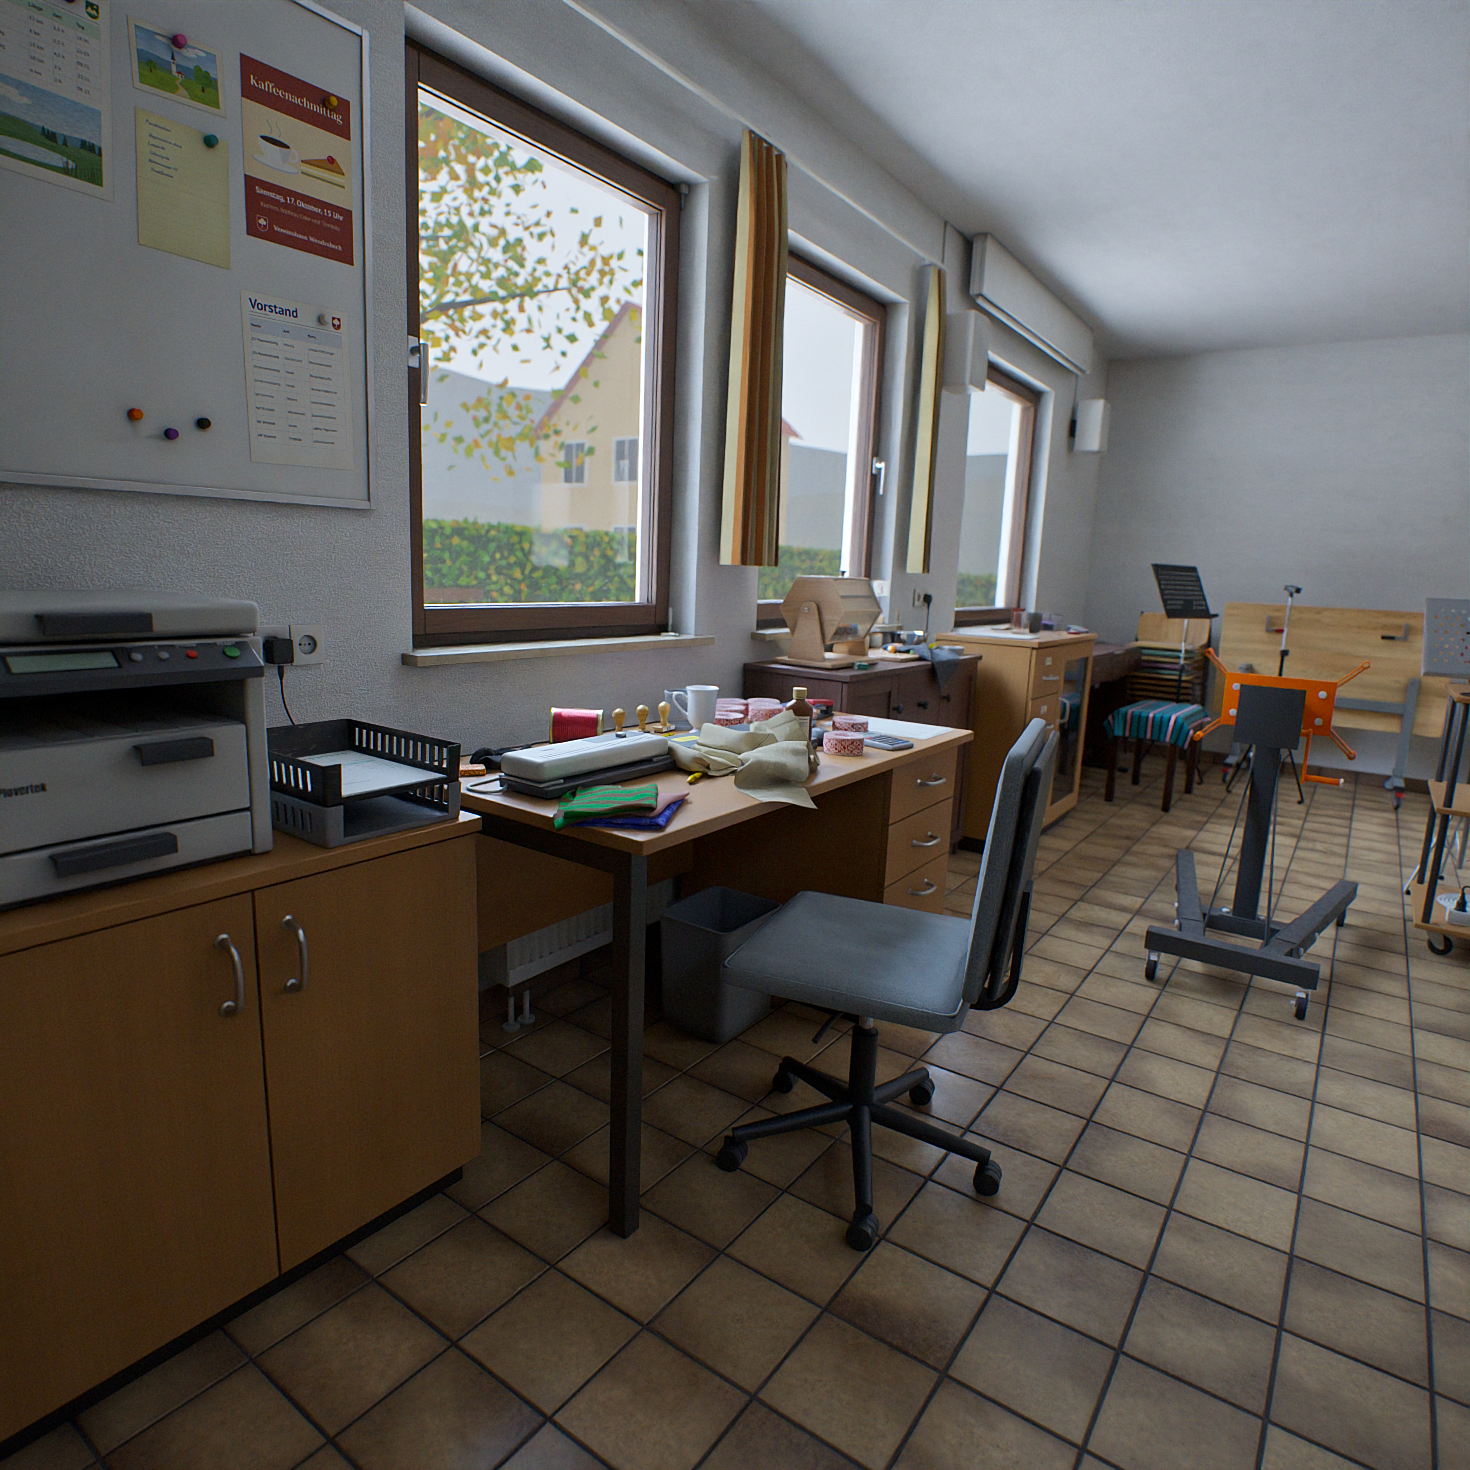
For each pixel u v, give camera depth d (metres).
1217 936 3.059
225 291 1.568
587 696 2.464
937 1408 1.272
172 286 1.499
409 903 1.486
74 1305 1.138
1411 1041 2.376
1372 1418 1.265
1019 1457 1.201
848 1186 1.742
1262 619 5.524
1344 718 5.337
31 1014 1.061
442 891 1.538
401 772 1.566
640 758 1.827
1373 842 4.287
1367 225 3.619
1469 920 2.919
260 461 1.660
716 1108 1.981
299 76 1.614
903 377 3.715
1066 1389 1.308
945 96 2.813
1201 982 2.698
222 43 1.503
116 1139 1.157
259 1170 1.328
